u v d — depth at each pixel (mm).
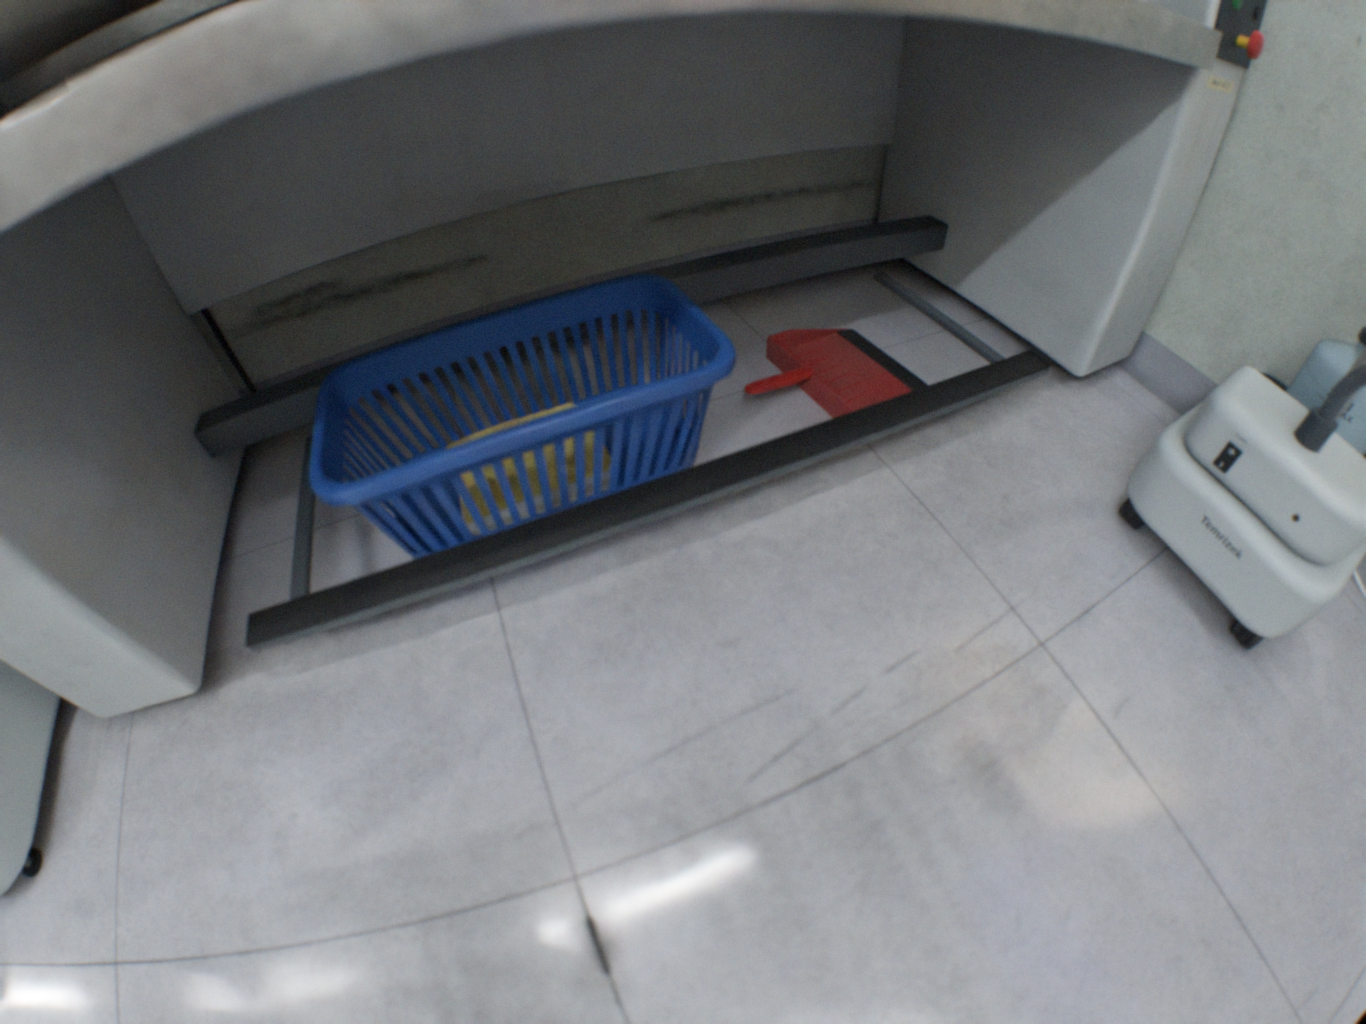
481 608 693
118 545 505
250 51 212
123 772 526
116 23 357
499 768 546
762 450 702
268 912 425
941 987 347
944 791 478
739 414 909
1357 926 226
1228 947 283
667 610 670
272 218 754
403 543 699
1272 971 245
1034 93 695
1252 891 310
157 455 632
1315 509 371
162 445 649
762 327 1088
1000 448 801
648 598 684
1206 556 508
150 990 341
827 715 556
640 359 904
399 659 647
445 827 501
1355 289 438
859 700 562
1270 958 255
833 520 740
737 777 521
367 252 898
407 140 762
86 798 493
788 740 542
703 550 728
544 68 759
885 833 460
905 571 670
